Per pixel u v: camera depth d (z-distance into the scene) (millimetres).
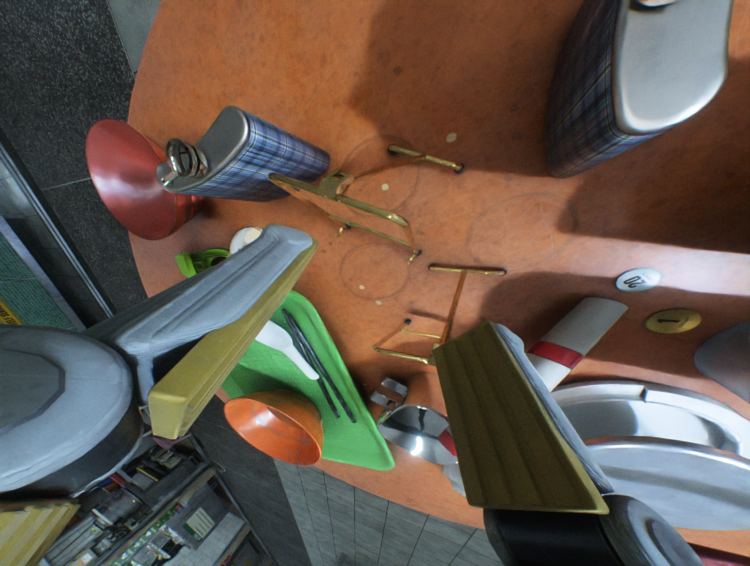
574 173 143
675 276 162
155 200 286
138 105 255
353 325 294
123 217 277
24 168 1617
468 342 78
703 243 149
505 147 162
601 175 151
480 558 1919
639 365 197
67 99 1169
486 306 220
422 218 204
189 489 3548
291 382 404
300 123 203
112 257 1762
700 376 184
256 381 450
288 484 2843
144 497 3183
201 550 4814
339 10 159
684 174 139
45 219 1854
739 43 113
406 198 201
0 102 1371
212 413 2618
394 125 179
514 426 54
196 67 213
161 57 220
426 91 163
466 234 197
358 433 403
